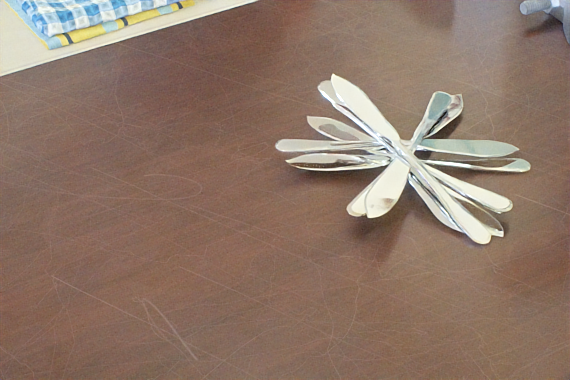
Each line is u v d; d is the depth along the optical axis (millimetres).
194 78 861
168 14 942
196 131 803
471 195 716
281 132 799
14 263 694
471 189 720
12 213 734
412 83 845
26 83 863
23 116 826
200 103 832
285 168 764
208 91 845
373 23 920
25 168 774
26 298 668
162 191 748
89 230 717
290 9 944
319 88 789
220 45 900
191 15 940
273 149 782
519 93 829
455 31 906
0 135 807
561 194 731
